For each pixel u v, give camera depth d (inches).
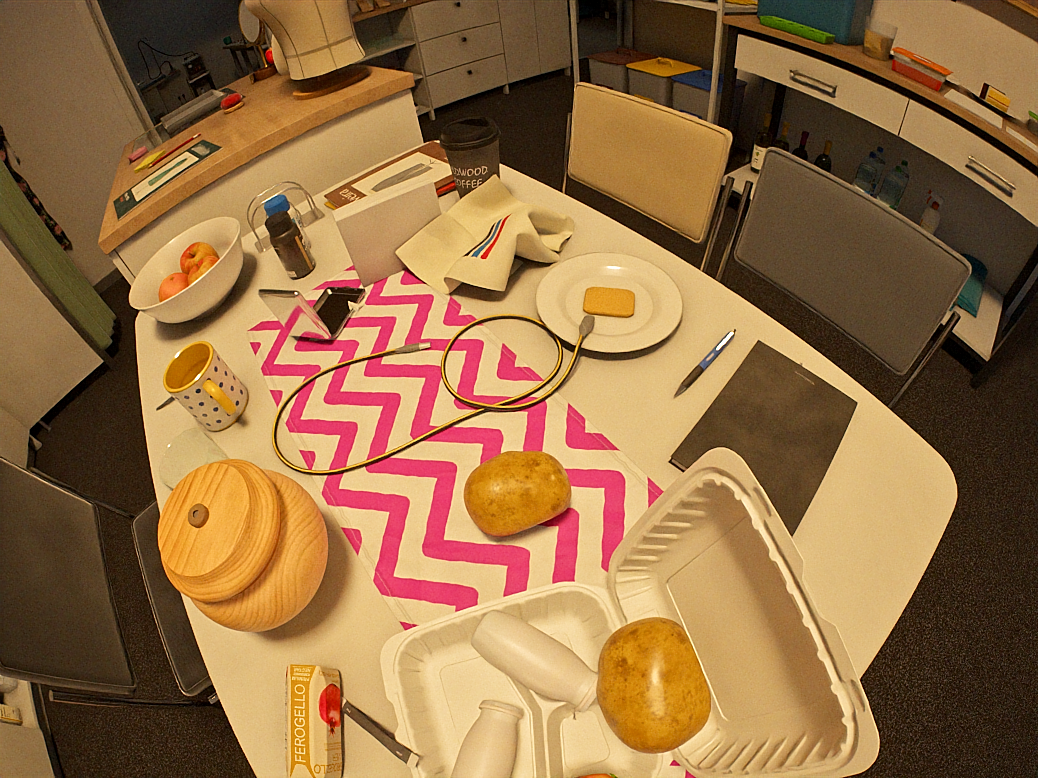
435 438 20.00
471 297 24.90
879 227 23.60
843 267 27.38
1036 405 44.54
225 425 21.51
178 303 23.72
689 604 12.03
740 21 46.74
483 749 11.38
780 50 46.02
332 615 15.99
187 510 12.33
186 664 24.85
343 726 13.53
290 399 22.15
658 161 35.41
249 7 28.26
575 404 20.23
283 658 15.06
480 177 26.79
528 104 114.03
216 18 164.55
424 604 15.98
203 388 19.26
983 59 31.79
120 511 31.48
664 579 13.10
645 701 9.83
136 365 71.60
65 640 17.14
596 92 36.38
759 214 31.25
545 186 31.01
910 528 14.70
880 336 27.11
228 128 35.93
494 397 20.88
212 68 184.04
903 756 26.86
